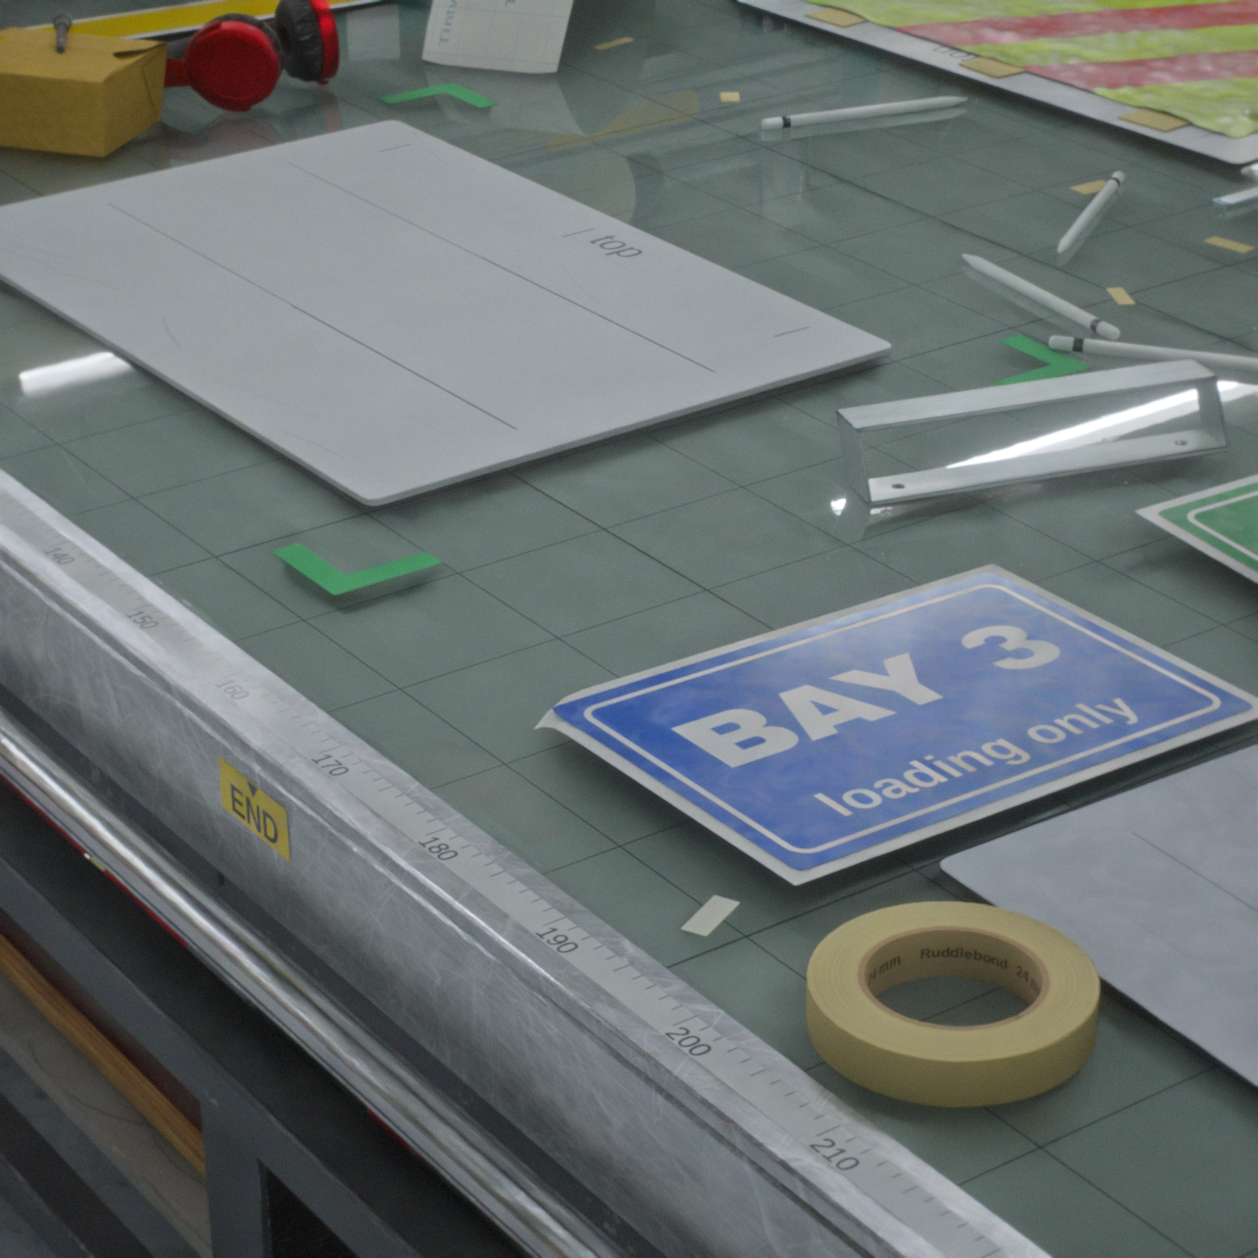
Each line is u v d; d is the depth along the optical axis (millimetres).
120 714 1747
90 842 1723
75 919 1774
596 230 2275
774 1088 1344
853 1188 1282
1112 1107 1347
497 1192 1434
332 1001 1568
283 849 1616
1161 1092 1357
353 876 1558
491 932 1456
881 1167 1294
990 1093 1328
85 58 2445
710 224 2330
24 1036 2559
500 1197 1431
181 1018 1686
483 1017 1483
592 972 1424
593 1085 1412
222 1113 1659
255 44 2502
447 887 1490
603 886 1509
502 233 2271
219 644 1714
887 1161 1298
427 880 1496
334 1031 1543
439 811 1553
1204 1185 1298
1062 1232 1272
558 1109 1446
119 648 1723
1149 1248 1262
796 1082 1348
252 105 2536
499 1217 1433
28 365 2097
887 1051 1327
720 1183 1343
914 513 1880
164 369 2048
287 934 1791
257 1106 1620
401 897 1520
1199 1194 1293
